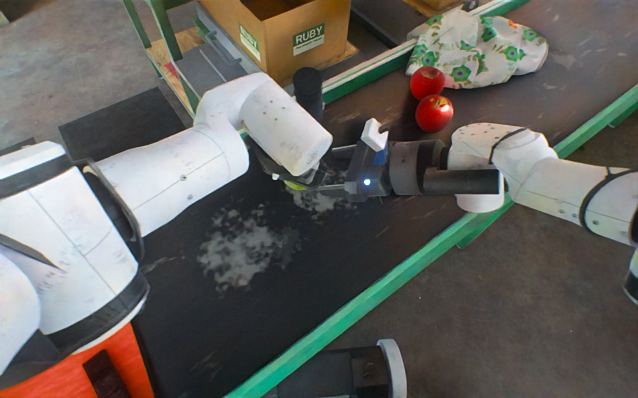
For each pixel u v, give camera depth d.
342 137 0.760
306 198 0.677
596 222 0.333
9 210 0.184
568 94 0.849
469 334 1.311
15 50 2.087
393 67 0.893
